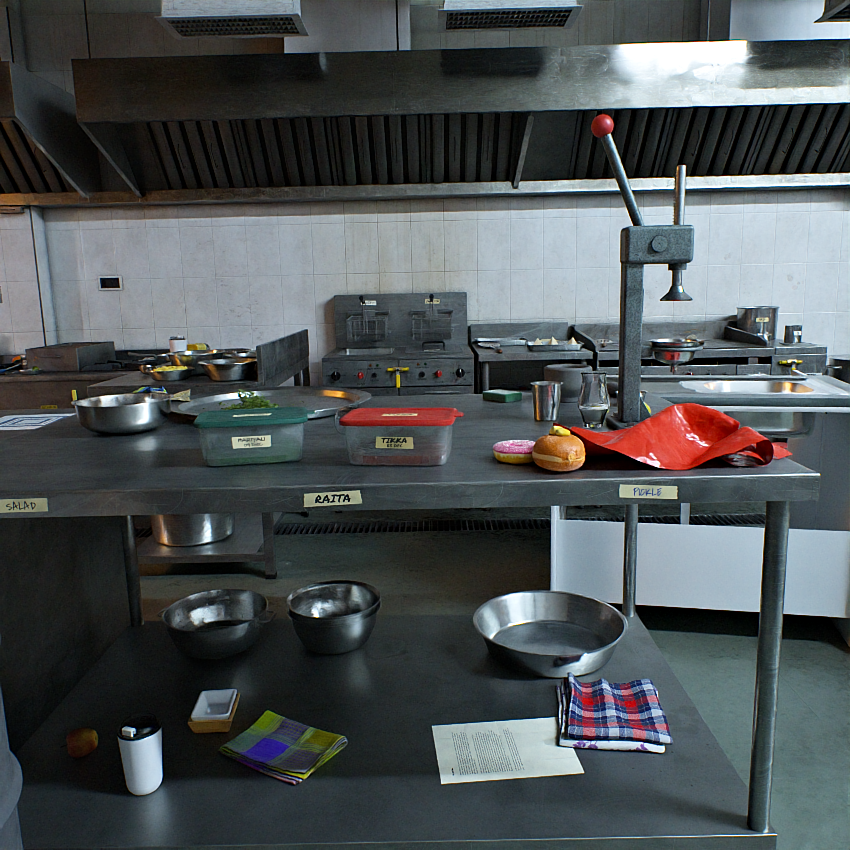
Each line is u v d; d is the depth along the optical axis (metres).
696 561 2.574
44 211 4.611
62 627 2.050
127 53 4.448
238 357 3.357
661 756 1.630
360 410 1.471
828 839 1.682
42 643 1.944
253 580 3.264
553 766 1.604
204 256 4.657
